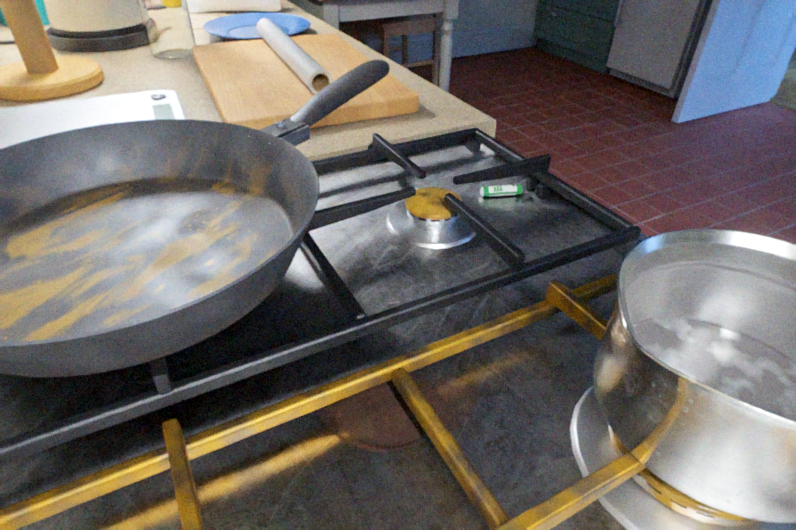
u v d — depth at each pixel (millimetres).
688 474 234
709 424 215
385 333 383
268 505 278
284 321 392
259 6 1141
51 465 294
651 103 3376
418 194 500
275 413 295
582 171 2578
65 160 439
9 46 909
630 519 272
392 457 302
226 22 1020
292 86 701
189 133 465
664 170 2603
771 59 3214
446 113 692
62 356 261
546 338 382
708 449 221
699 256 301
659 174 2567
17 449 276
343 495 283
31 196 423
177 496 238
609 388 266
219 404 330
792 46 3216
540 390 344
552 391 343
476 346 375
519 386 346
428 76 3741
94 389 338
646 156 2730
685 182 2504
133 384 341
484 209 528
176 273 360
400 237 482
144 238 394
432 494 285
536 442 312
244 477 291
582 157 2707
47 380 343
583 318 346
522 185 571
